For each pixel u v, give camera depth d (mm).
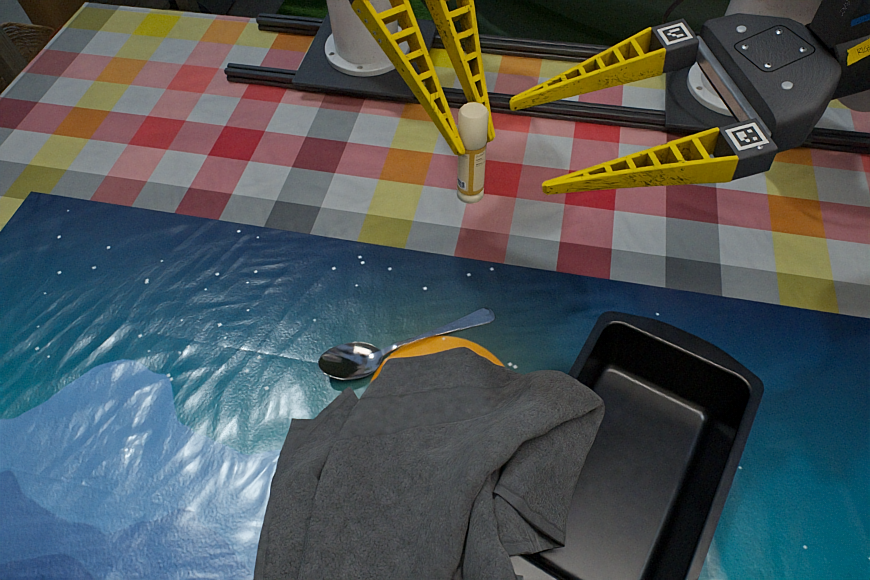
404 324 667
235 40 970
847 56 351
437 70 912
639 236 725
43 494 576
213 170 810
